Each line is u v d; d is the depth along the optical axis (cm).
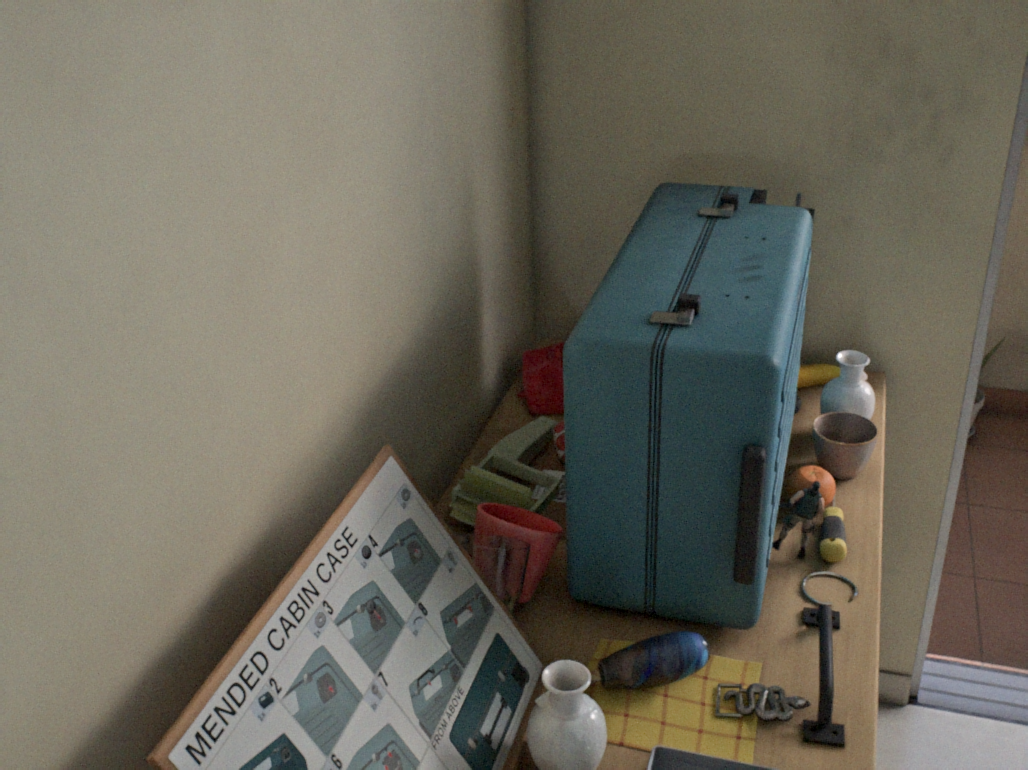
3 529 75.5
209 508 100.9
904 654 213.8
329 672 96.3
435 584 113.0
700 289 126.4
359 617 102.0
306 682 93.7
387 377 138.0
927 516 198.2
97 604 86.5
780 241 138.4
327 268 118.5
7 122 71.6
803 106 171.0
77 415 81.6
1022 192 286.7
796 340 136.3
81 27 77.3
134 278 86.3
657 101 177.2
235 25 96.0
